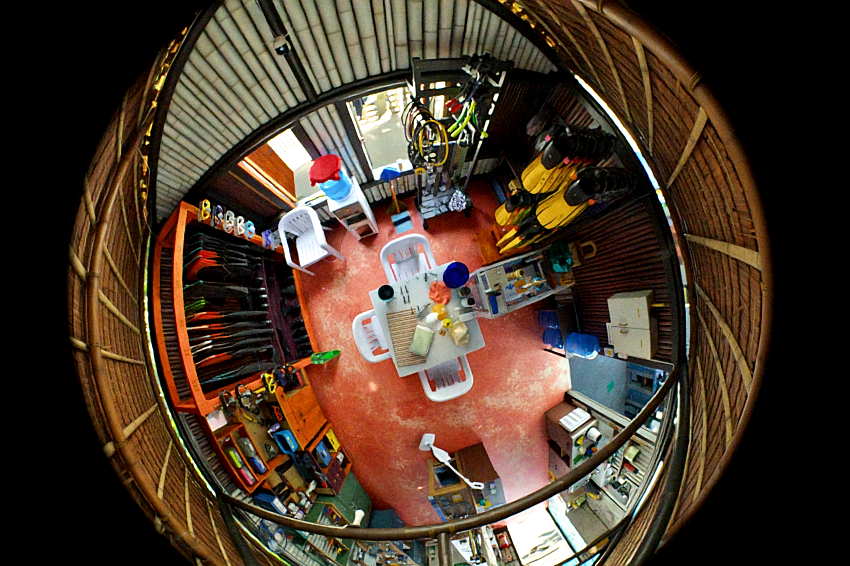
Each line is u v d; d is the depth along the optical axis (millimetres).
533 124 1400
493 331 2631
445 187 2429
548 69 794
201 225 1301
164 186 544
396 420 2549
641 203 810
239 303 2005
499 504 1609
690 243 473
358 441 2521
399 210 2693
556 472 2053
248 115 674
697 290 442
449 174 1970
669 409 601
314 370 2605
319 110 962
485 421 2535
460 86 849
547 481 2387
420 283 1959
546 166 938
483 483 1659
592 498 1374
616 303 1229
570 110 1011
